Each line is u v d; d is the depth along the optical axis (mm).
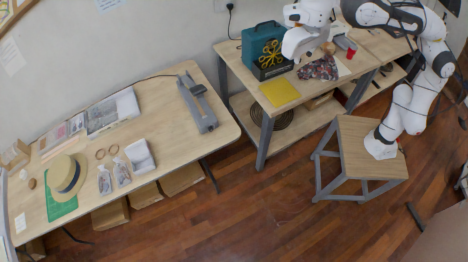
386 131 833
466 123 1766
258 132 1470
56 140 882
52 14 563
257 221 1379
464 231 528
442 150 1583
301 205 1424
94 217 1285
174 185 1383
